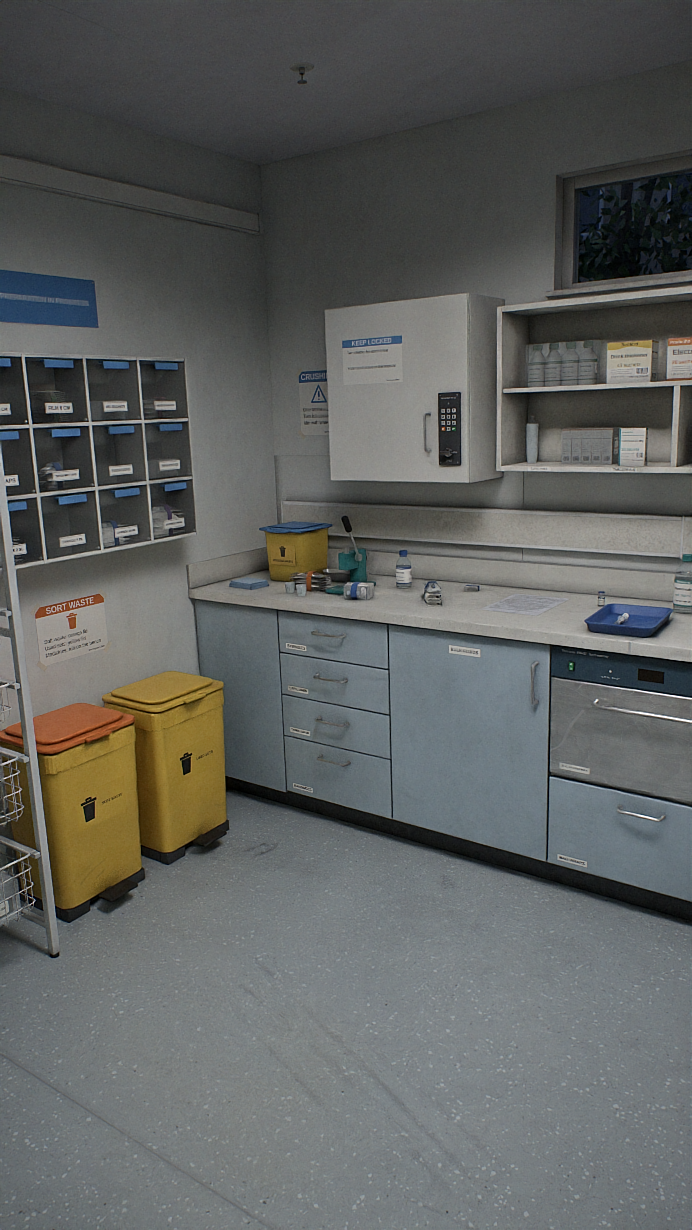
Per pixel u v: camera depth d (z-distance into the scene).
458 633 2.950
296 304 3.757
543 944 2.673
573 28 2.469
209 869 3.185
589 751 2.762
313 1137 1.994
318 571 3.718
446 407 3.105
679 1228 1.744
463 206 3.245
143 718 3.108
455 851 3.233
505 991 2.466
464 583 3.526
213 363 3.616
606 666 2.674
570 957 2.606
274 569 3.711
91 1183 1.895
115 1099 2.126
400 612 3.068
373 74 2.755
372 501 3.728
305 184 3.613
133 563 3.377
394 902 2.929
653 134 2.832
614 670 2.662
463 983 2.506
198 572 3.645
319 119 3.163
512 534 3.349
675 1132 1.972
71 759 2.790
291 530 3.593
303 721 3.431
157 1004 2.464
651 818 2.651
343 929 2.787
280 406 3.914
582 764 2.784
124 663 3.391
